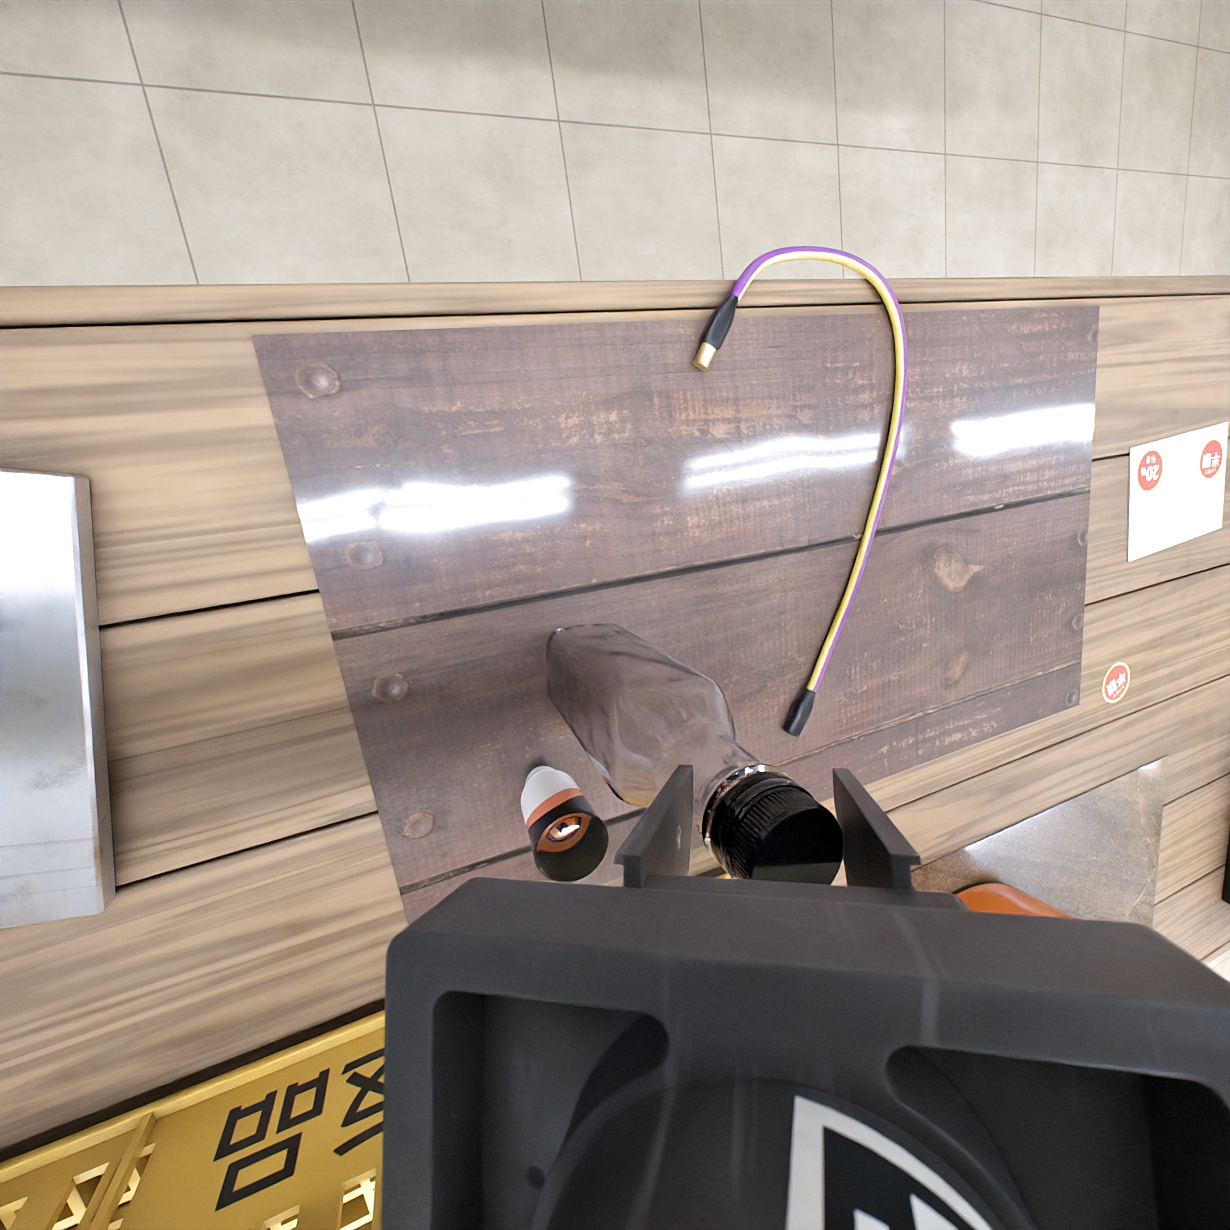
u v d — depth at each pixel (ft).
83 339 0.744
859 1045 0.198
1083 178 4.571
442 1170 0.237
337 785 0.951
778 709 1.254
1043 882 1.727
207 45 2.569
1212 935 2.199
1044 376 1.374
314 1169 0.791
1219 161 5.115
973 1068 0.227
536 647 1.032
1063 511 1.480
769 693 1.238
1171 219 5.018
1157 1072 0.178
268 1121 0.863
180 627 0.835
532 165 3.125
